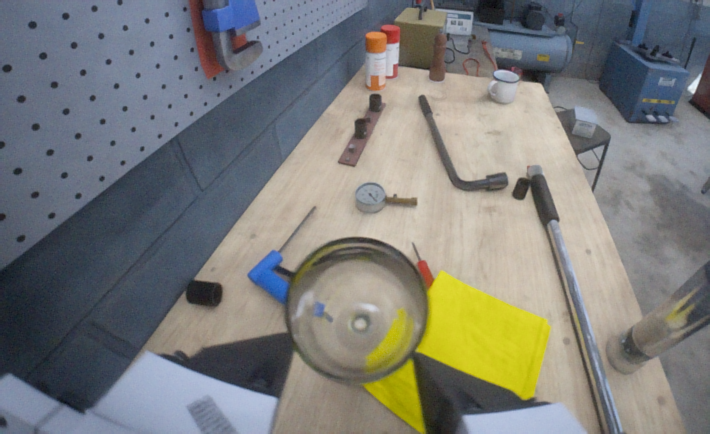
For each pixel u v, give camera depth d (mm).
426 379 77
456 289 313
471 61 1402
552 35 2654
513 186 523
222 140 349
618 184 1562
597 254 361
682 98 2787
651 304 794
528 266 353
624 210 1349
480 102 841
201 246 282
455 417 52
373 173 532
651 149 1897
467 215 452
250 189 412
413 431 150
